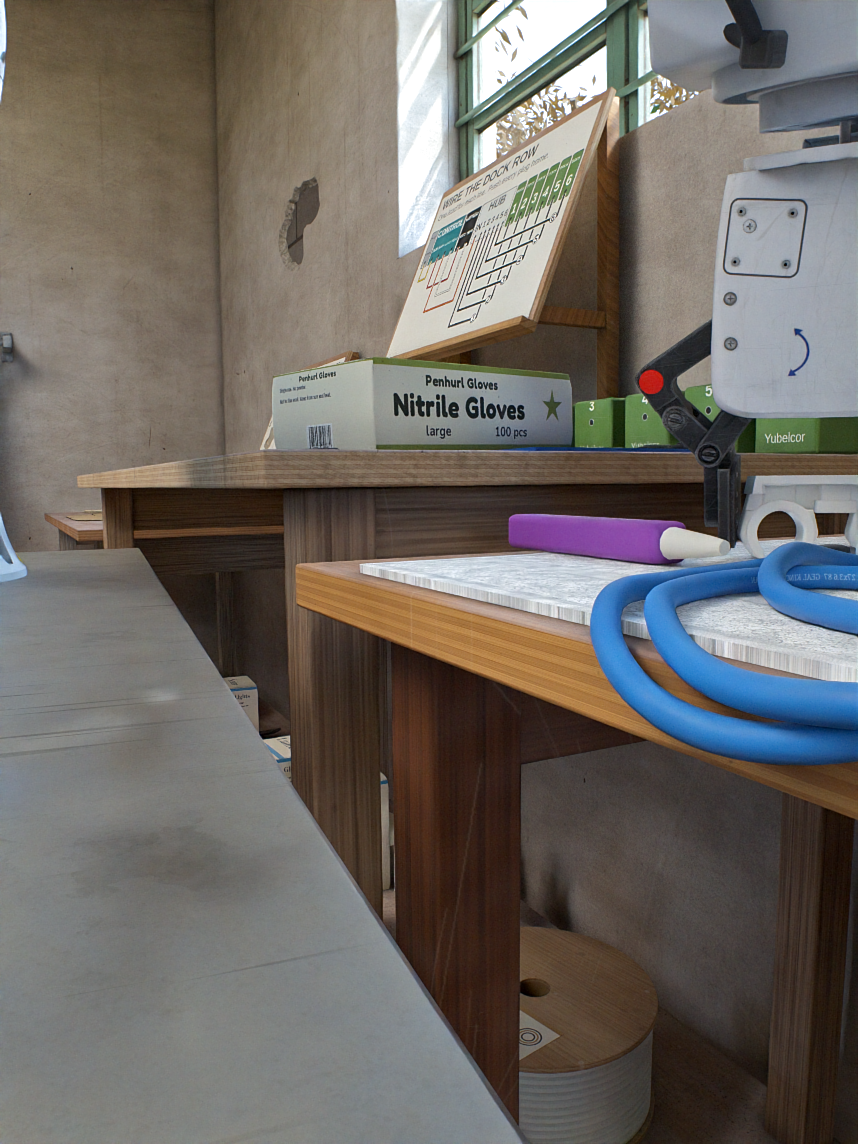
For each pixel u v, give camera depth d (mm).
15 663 302
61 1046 94
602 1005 881
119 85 2740
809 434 706
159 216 2835
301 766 568
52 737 212
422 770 402
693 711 172
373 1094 86
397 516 571
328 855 144
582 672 227
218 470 575
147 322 2850
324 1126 82
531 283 1044
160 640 345
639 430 893
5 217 2629
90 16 2681
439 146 1698
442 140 1699
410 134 1669
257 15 2419
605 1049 810
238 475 529
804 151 302
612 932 1194
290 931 119
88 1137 80
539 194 1107
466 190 1337
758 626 212
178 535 1685
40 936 118
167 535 1675
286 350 2336
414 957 423
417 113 1671
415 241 1694
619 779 1163
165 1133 81
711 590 256
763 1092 910
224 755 198
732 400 360
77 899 128
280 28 2245
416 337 1311
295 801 169
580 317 1071
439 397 595
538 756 431
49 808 165
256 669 2797
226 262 2853
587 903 1243
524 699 424
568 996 898
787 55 285
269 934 118
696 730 168
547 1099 794
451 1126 82
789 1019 822
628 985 915
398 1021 99
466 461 537
